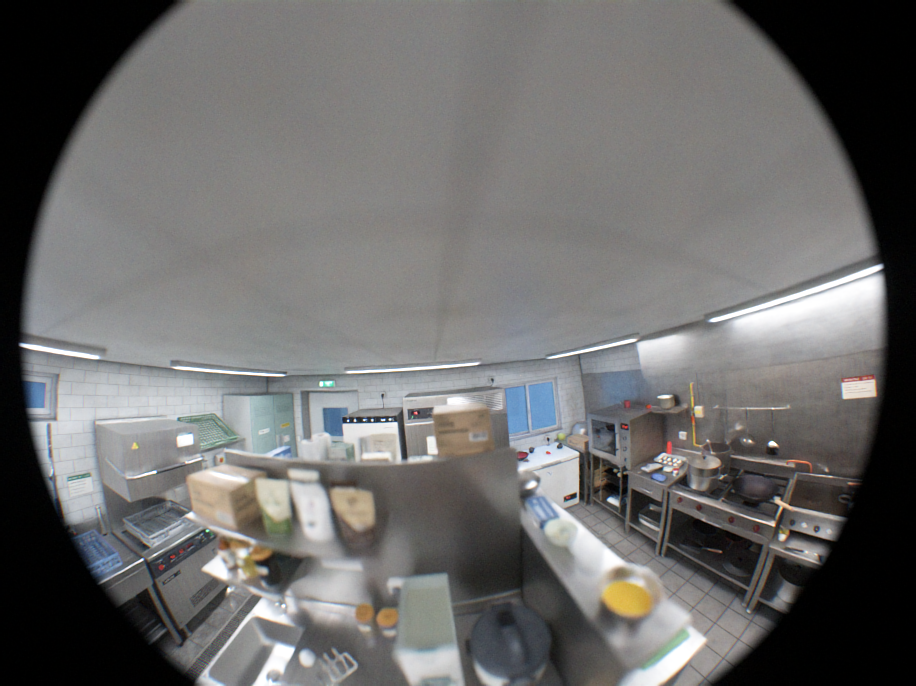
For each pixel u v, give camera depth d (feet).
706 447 3.567
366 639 1.237
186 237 0.323
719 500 2.135
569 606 1.031
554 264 0.830
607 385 8.917
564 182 0.406
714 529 2.352
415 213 0.503
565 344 4.493
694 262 0.729
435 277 0.890
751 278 0.828
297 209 0.401
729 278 0.879
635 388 7.191
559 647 0.869
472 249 0.701
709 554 1.811
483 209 0.509
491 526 2.356
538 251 0.728
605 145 0.287
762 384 2.347
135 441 1.469
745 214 0.323
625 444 5.570
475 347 3.396
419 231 0.580
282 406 7.927
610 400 8.663
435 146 0.318
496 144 0.319
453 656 0.810
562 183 0.410
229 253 0.461
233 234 0.397
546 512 2.510
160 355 1.719
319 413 9.560
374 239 0.586
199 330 1.056
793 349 1.074
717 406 3.645
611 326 2.606
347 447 3.379
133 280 0.332
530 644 0.904
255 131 0.191
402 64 0.165
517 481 2.552
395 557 2.089
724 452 2.799
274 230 0.443
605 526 5.248
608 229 0.574
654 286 1.095
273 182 0.306
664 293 1.241
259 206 0.350
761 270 0.674
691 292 1.217
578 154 0.323
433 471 2.476
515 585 2.101
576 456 7.584
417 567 2.079
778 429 1.706
